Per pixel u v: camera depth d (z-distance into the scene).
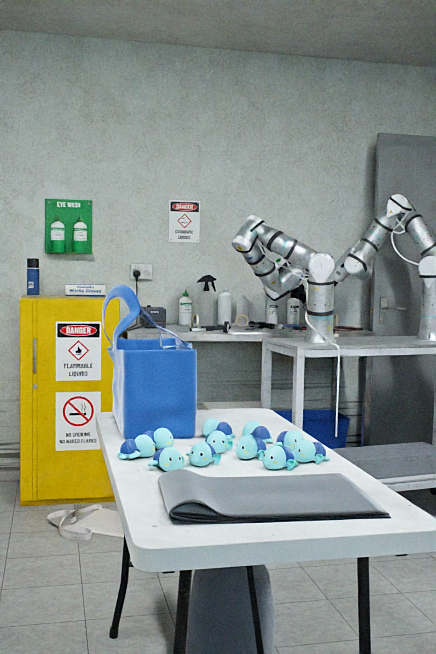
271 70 4.286
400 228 4.269
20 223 4.049
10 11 3.675
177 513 1.398
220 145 4.258
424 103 4.515
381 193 4.220
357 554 1.367
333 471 1.790
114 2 3.520
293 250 3.528
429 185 4.293
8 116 3.988
